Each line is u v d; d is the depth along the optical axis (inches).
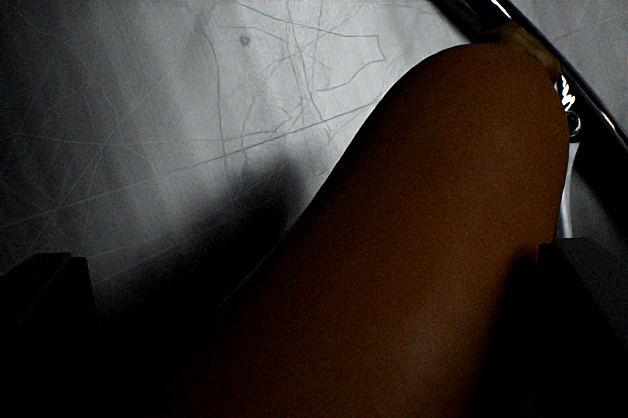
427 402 3.71
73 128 7.09
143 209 7.21
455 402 3.78
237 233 7.42
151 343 7.17
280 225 7.53
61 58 7.10
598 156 8.35
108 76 7.20
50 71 7.07
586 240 3.98
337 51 7.77
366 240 4.08
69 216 7.05
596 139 7.77
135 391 4.11
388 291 3.90
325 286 3.98
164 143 7.29
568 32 8.45
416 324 3.84
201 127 7.39
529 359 4.29
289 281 4.11
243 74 7.52
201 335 4.23
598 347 3.17
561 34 8.42
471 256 4.05
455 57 4.64
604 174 8.37
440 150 4.27
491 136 4.31
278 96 7.59
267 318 3.99
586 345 3.29
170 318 7.22
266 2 7.61
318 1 7.75
